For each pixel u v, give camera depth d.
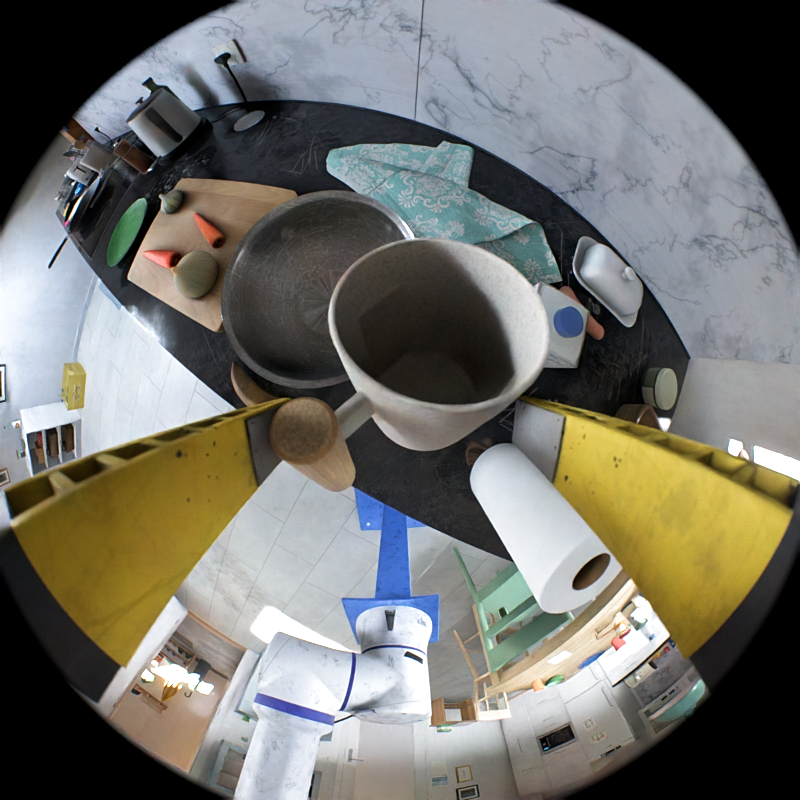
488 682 0.945
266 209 0.287
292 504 1.330
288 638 0.336
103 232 0.284
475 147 0.287
